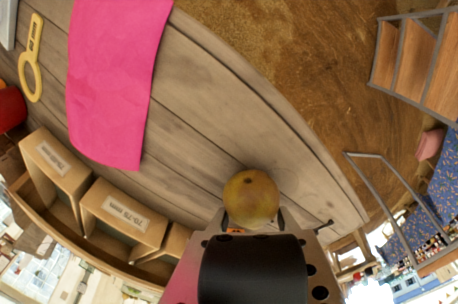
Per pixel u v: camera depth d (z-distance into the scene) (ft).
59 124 0.499
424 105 1.098
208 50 0.369
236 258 0.178
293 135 0.501
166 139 0.532
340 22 1.817
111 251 1.053
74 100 0.392
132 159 0.535
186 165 0.595
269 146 0.530
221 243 0.208
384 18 1.356
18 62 0.268
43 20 0.208
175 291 0.175
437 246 2.308
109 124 0.449
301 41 2.162
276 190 0.468
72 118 0.419
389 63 1.862
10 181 0.410
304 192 0.658
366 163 3.558
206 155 0.563
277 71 2.516
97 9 0.237
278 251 0.181
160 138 0.530
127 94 0.432
